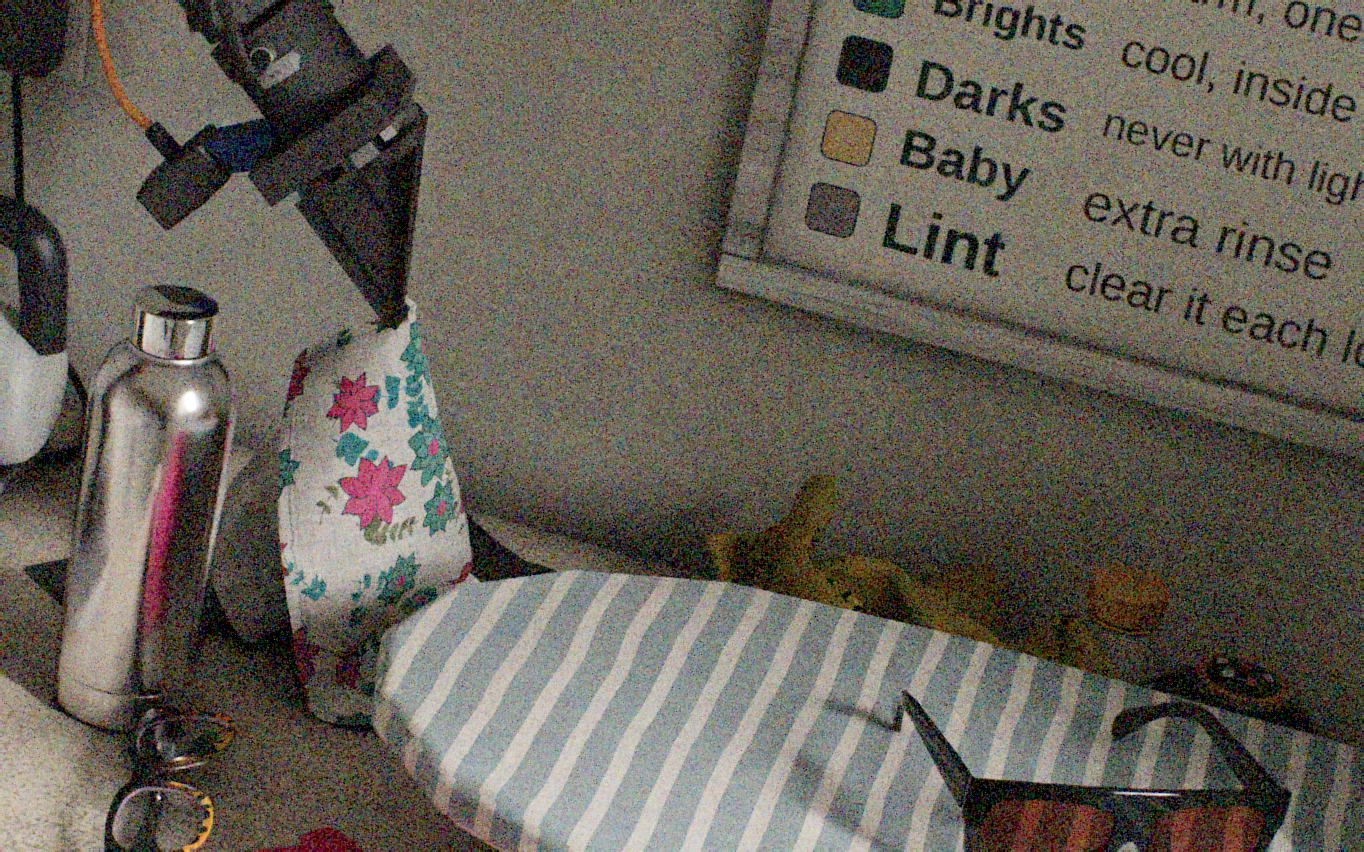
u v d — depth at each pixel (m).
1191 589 1.872
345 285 1.920
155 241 1.937
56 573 1.784
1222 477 1.843
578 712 1.534
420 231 1.897
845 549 1.911
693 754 1.520
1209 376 1.812
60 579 1.779
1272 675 1.721
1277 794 1.470
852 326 1.859
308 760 1.669
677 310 1.880
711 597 1.656
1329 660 1.869
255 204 1.914
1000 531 1.885
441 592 1.830
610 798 1.474
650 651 1.597
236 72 1.642
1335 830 1.567
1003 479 1.873
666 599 1.645
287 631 1.766
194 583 1.637
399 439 1.704
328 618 1.700
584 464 1.928
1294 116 1.749
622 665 1.580
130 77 1.902
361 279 1.696
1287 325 1.792
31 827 1.574
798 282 1.835
